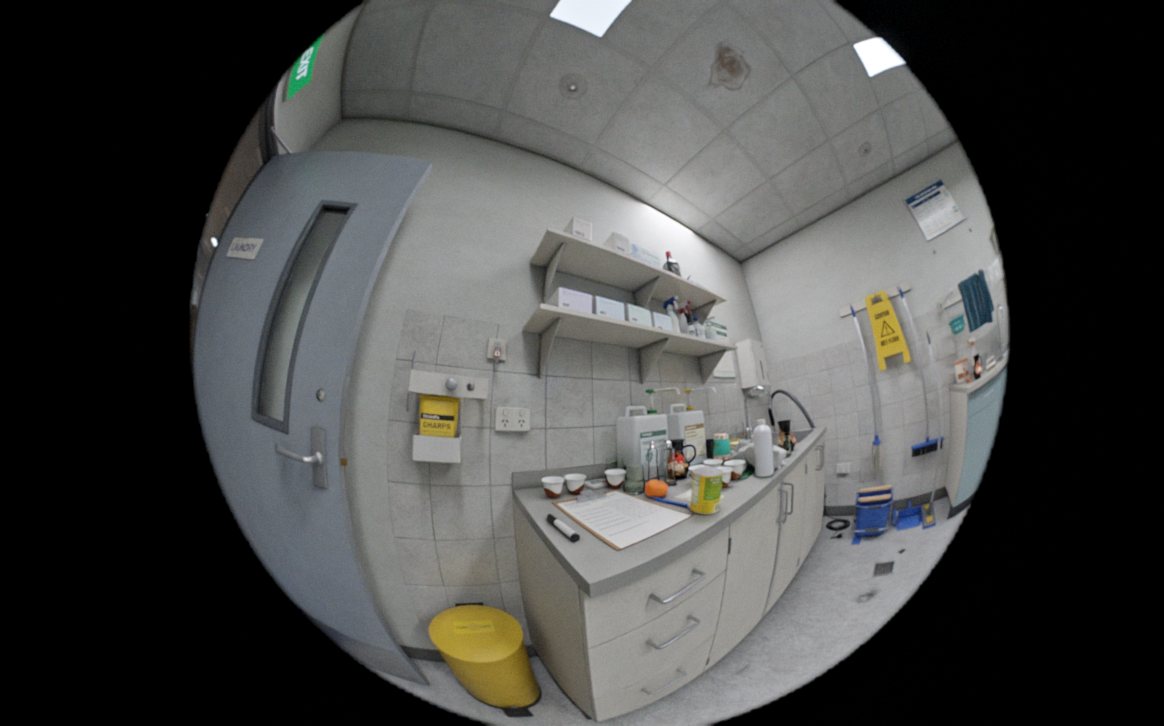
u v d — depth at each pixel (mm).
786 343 1876
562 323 825
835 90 506
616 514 501
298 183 325
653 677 181
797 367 1750
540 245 884
